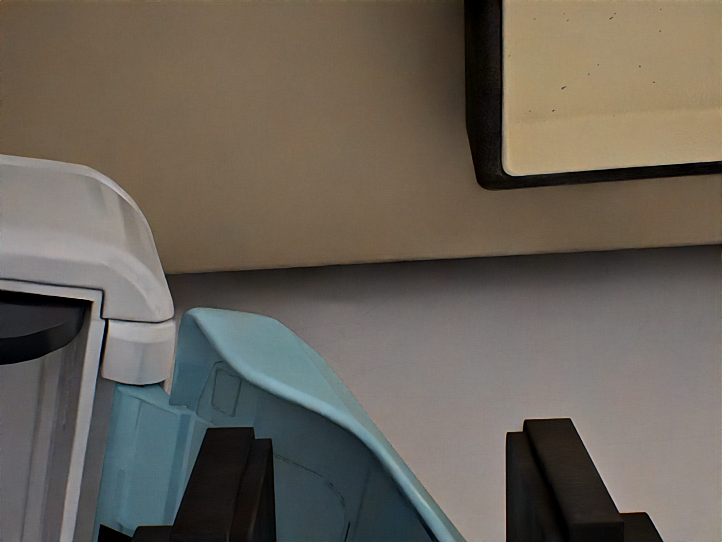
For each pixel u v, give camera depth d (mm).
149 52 327
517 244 367
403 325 384
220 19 323
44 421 230
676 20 322
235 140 343
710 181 359
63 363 226
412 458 352
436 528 156
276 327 192
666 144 330
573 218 363
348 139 345
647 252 403
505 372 371
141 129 339
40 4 317
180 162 346
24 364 228
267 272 400
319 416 193
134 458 207
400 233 363
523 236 366
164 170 347
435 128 344
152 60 328
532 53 326
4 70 327
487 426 358
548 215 362
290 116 340
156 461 206
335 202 356
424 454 352
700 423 358
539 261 401
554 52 326
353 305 390
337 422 174
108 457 209
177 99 335
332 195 355
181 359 199
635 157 327
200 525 140
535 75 329
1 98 331
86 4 318
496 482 346
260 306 390
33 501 235
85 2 318
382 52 331
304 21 324
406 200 357
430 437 356
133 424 206
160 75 331
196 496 148
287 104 338
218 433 171
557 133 334
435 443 355
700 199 362
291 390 174
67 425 217
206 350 199
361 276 398
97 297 203
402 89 337
